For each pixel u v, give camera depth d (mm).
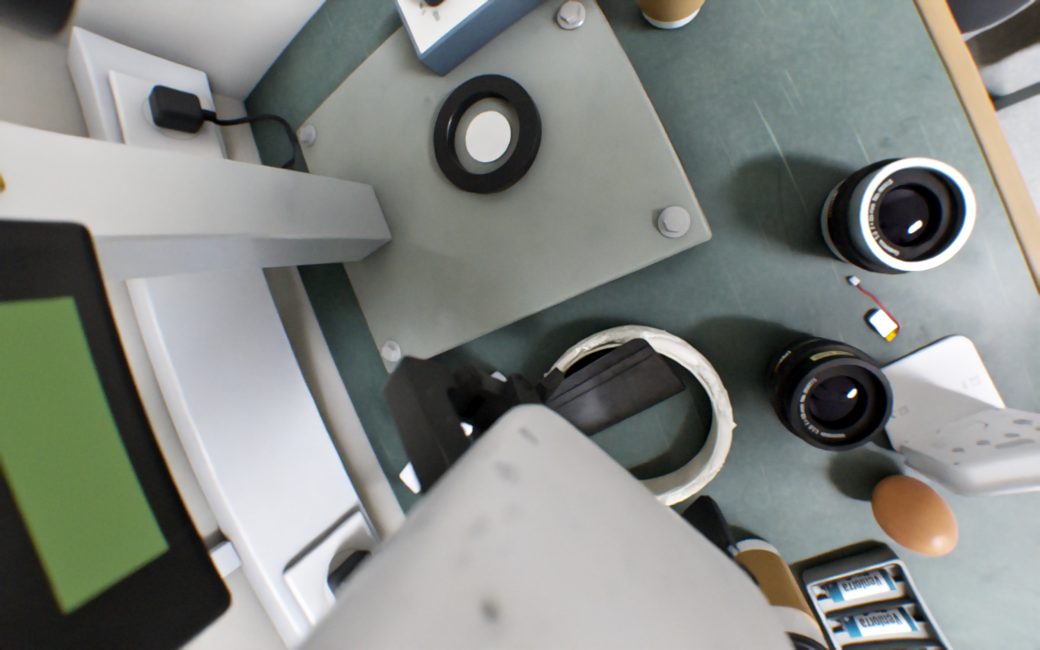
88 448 64
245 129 396
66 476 59
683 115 229
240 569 241
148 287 225
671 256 248
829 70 189
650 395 258
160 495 72
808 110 199
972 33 496
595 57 219
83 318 70
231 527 228
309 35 343
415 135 280
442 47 229
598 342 252
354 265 327
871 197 157
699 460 251
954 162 170
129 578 62
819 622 240
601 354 279
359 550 277
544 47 230
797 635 163
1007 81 642
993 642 197
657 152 216
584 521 59
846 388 177
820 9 184
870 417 172
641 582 52
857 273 203
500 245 267
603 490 75
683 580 59
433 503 53
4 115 205
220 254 185
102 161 127
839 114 192
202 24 286
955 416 185
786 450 236
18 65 219
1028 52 626
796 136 205
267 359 292
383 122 290
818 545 234
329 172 322
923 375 191
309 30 342
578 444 92
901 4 167
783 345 226
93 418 66
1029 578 185
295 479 274
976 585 195
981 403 178
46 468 57
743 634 55
